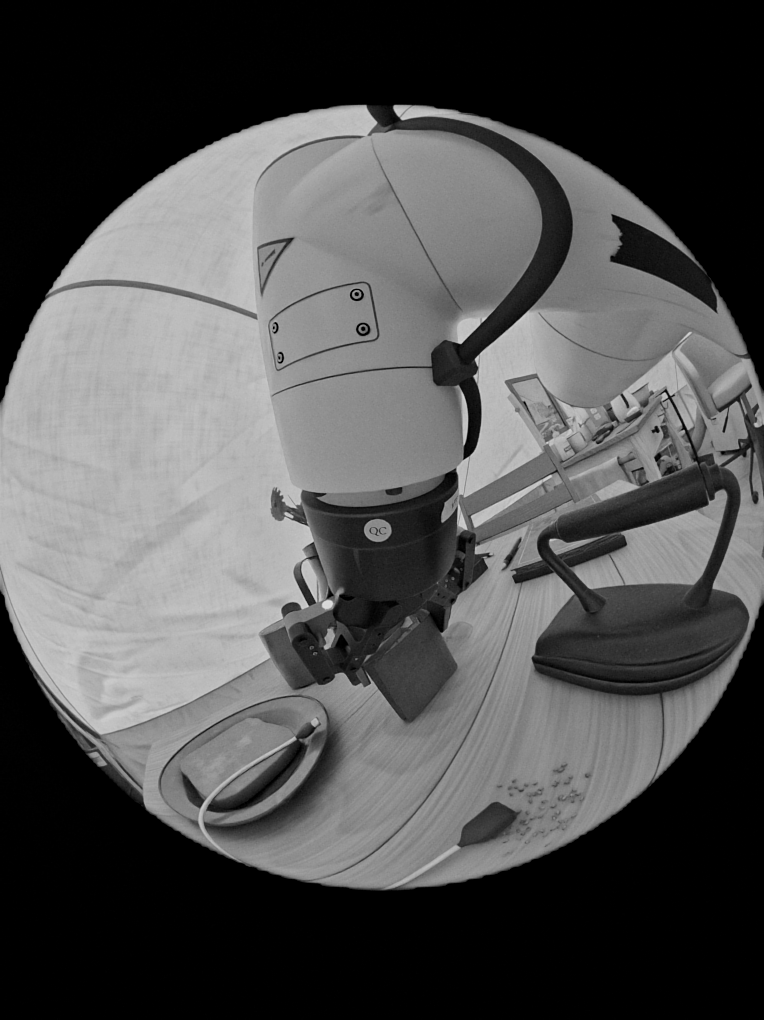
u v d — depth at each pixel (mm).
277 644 250
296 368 54
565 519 110
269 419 462
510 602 235
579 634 96
